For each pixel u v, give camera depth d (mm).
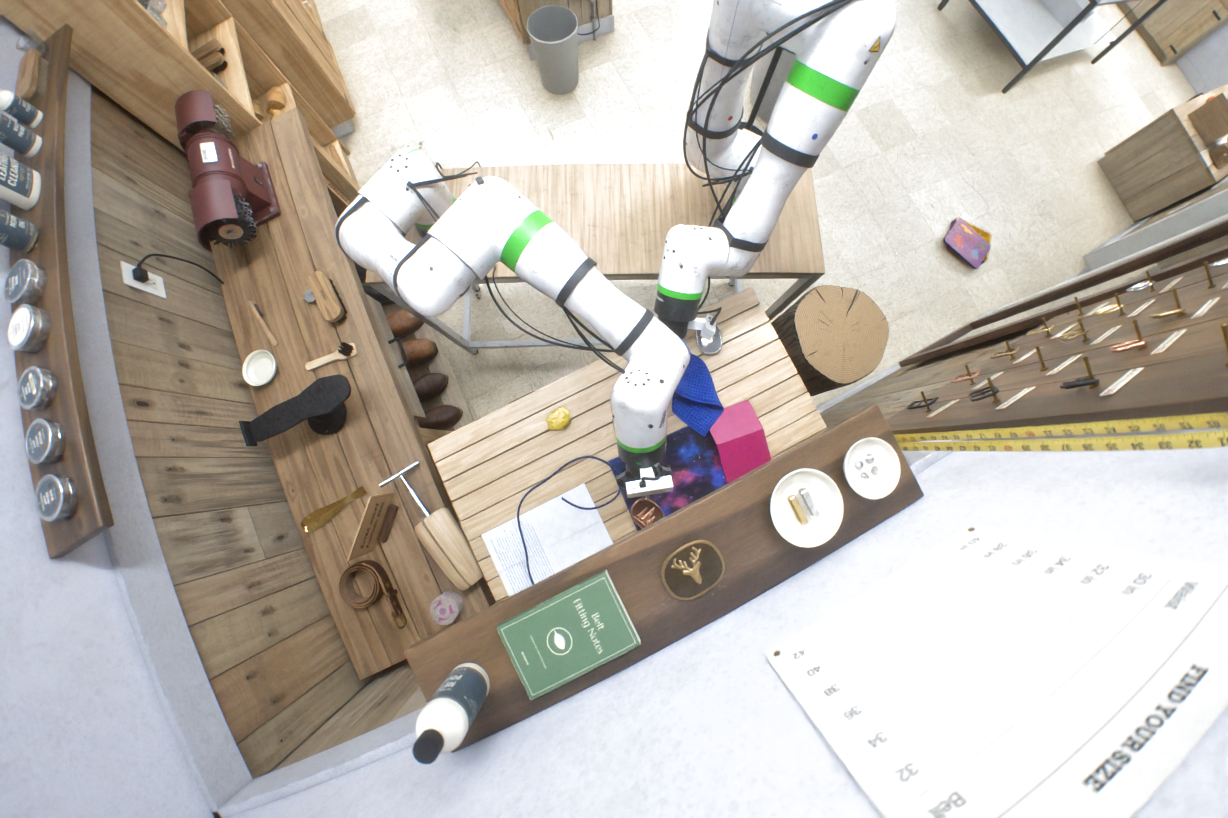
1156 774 138
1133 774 147
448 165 2099
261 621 844
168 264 989
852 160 2184
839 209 2136
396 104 2145
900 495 578
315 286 1101
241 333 1119
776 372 1071
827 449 584
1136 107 2385
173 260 1012
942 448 600
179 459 822
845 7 516
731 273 868
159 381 845
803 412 1058
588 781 359
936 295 2088
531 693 513
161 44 867
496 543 989
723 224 840
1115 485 360
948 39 2356
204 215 926
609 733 417
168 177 1088
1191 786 123
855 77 575
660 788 314
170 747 546
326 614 1034
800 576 549
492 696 523
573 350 1981
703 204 1162
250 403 1107
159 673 581
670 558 544
